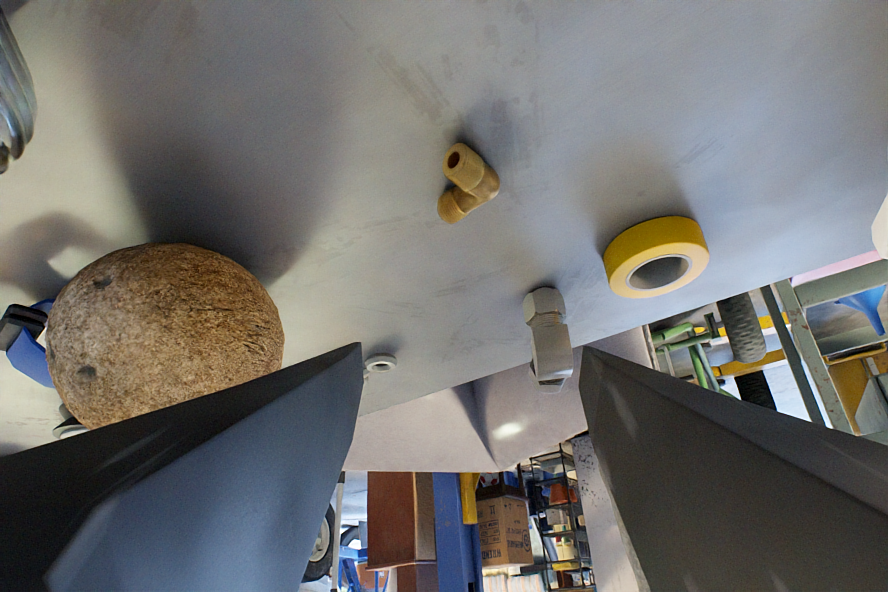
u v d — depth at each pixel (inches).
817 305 54.28
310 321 15.16
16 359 12.26
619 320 16.91
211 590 2.36
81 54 7.62
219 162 9.64
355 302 14.45
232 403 2.79
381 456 52.33
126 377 8.72
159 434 2.33
